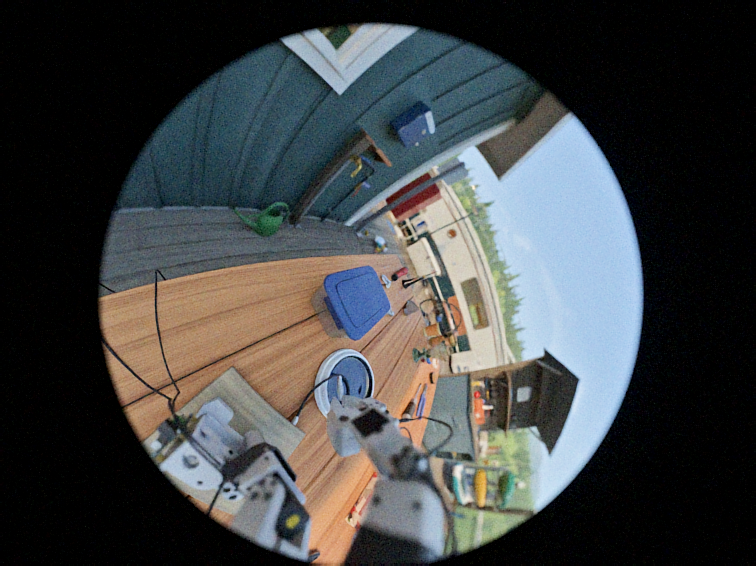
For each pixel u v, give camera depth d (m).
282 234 1.038
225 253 0.642
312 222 1.368
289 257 1.045
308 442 0.162
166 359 0.069
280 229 1.031
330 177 0.810
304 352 0.228
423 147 0.866
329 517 0.096
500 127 0.584
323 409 0.199
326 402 0.202
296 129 0.457
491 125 0.600
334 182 1.017
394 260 0.731
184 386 0.076
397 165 1.048
